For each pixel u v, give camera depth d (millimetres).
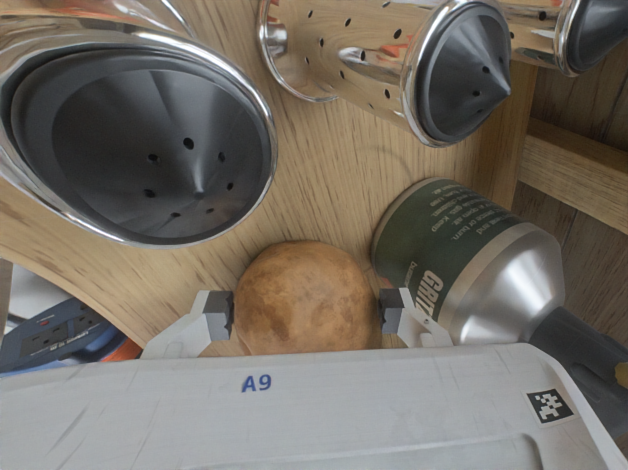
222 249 171
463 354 138
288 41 125
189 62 54
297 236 194
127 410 104
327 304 157
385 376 125
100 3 63
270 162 72
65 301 818
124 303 154
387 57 90
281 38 126
